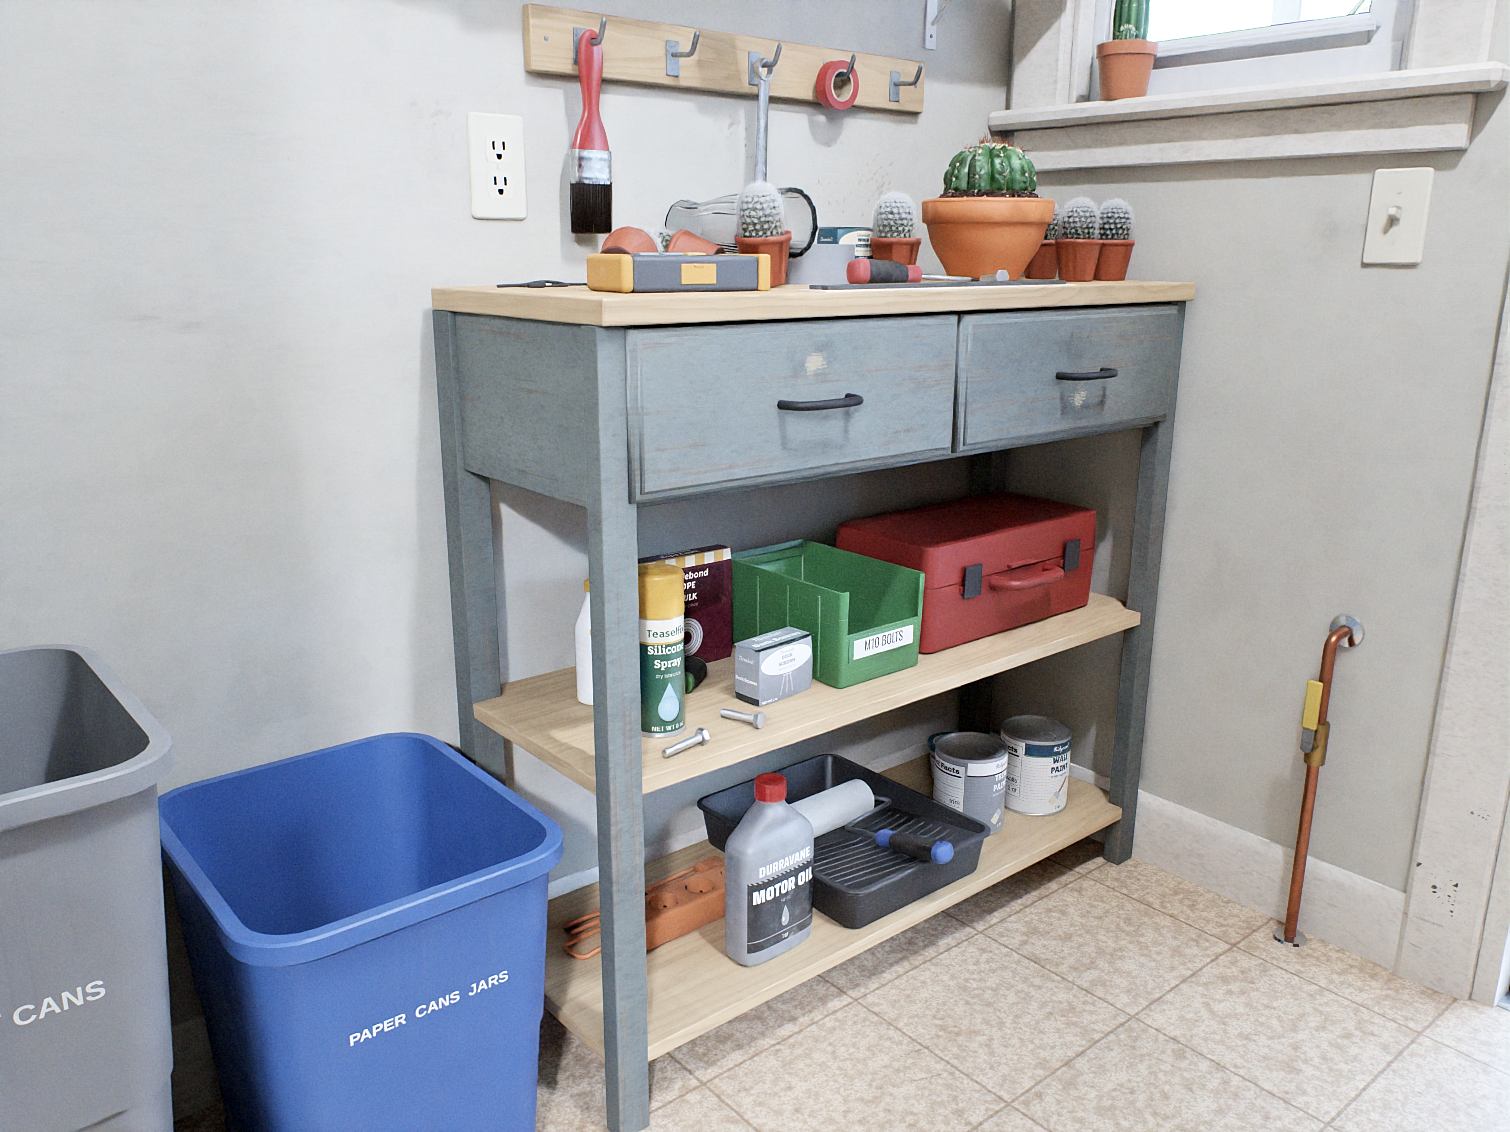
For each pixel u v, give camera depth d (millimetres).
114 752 1013
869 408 1290
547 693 1434
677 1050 1439
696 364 1128
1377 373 1509
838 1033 1472
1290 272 1573
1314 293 1553
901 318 1302
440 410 1335
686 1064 1415
